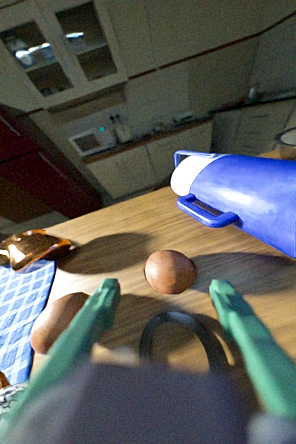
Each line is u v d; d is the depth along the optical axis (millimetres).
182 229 275
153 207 368
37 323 142
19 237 241
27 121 1219
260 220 151
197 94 1614
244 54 1447
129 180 1803
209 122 1492
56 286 249
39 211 2321
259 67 1500
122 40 1162
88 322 75
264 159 170
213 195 198
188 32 1225
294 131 315
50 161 1261
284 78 1379
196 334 139
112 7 1030
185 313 165
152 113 1637
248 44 1394
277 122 1237
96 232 348
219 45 1343
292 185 130
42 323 139
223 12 1190
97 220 394
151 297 190
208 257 213
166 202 370
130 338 160
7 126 998
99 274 244
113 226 349
